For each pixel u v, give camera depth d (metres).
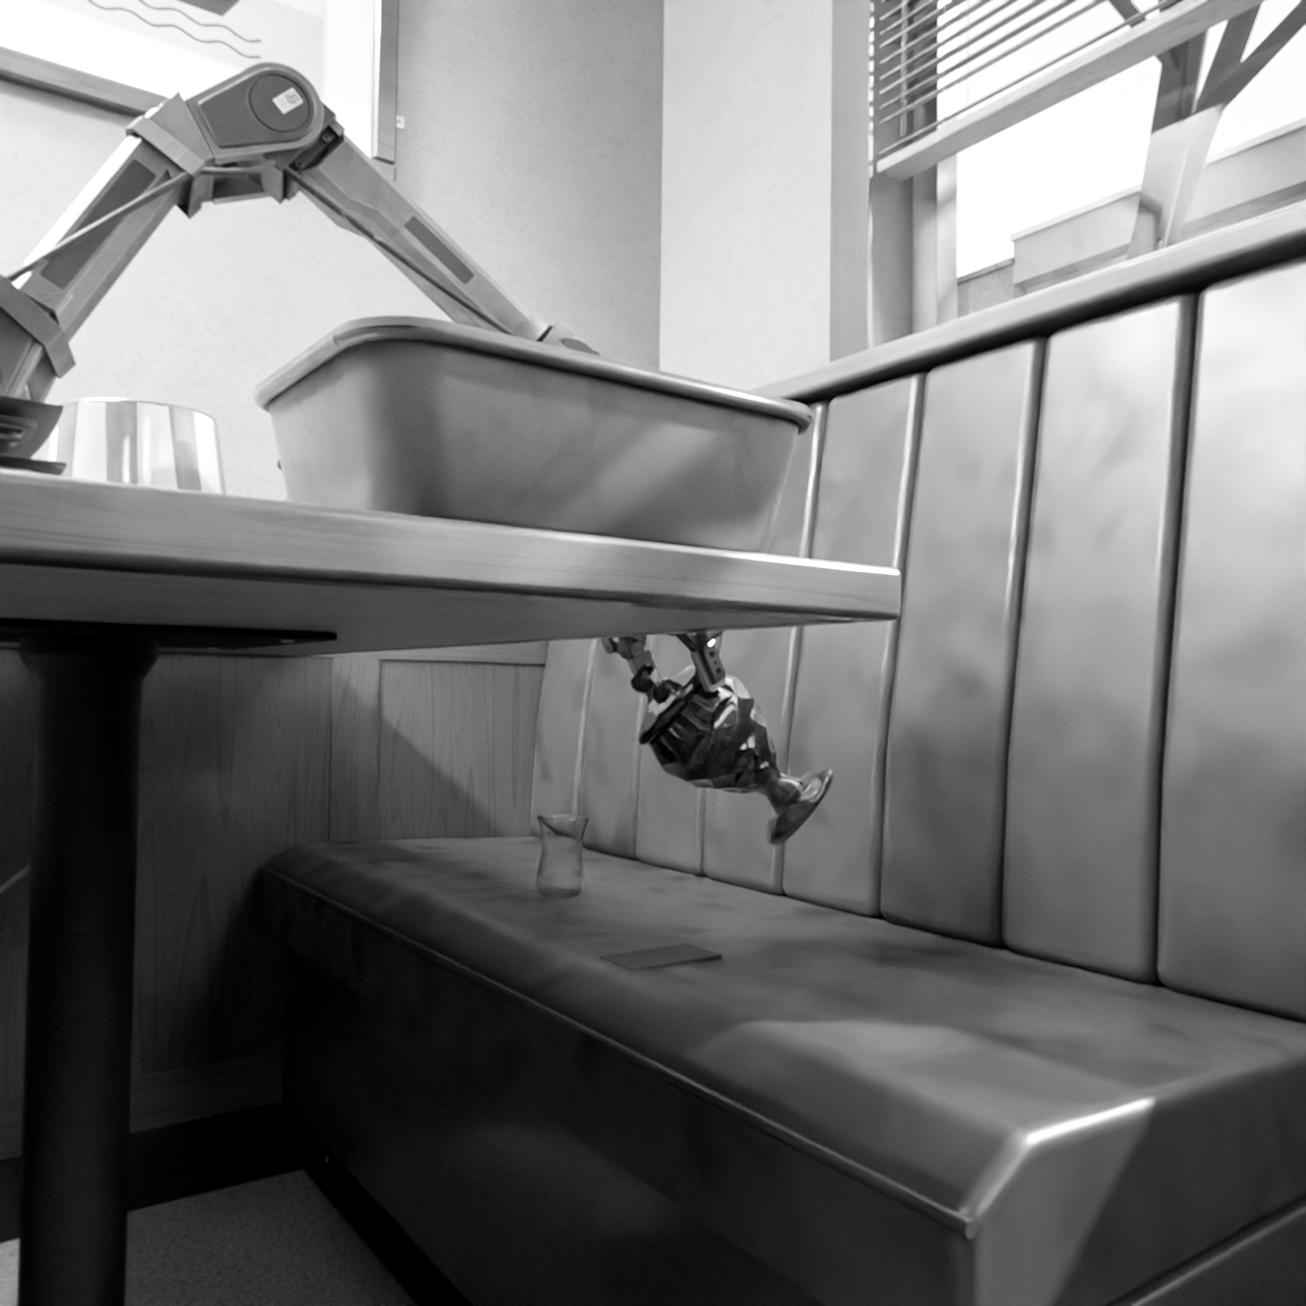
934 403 1.144
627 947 0.922
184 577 0.422
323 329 1.551
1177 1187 0.610
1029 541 1.020
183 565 0.392
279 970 1.499
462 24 1.687
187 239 1.447
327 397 0.505
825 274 1.561
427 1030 1.010
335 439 0.505
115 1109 0.842
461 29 1.686
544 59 1.772
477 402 0.479
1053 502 1.002
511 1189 0.950
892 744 1.110
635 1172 0.727
